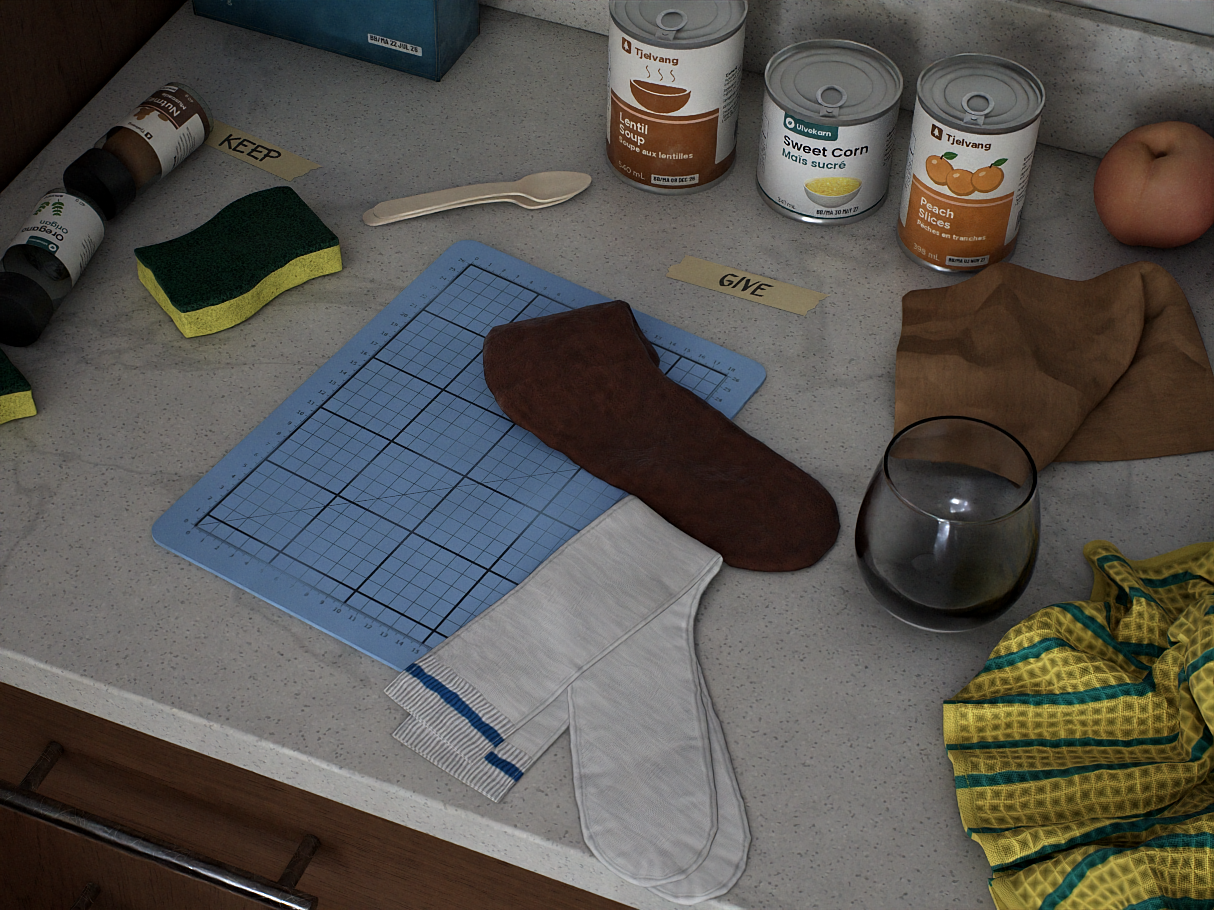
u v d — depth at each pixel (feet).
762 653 3.677
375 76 4.820
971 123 4.139
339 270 4.339
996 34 4.547
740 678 3.638
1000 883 3.320
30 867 4.358
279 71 4.827
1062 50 4.512
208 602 3.735
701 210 4.509
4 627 3.687
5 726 4.007
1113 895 3.268
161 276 4.202
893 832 3.425
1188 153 4.265
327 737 3.536
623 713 3.563
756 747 3.537
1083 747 3.528
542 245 4.421
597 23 4.928
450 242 4.422
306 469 3.948
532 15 4.984
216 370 4.143
